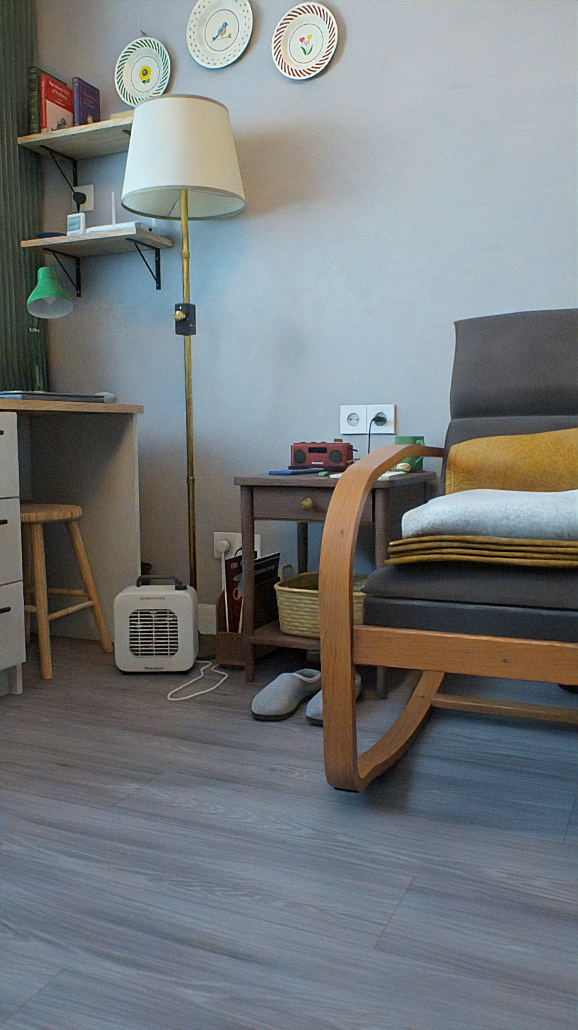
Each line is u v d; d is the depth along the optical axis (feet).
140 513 9.409
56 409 7.321
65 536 8.991
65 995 3.293
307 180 8.251
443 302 7.815
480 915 3.816
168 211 8.569
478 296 7.680
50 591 8.506
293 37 8.159
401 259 7.940
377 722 6.356
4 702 6.894
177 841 4.527
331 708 4.655
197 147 7.525
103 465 8.706
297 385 8.491
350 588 4.524
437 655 4.392
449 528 4.566
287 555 8.709
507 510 4.415
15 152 9.044
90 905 3.919
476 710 6.336
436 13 7.606
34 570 7.635
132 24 8.891
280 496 7.092
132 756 5.722
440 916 3.810
